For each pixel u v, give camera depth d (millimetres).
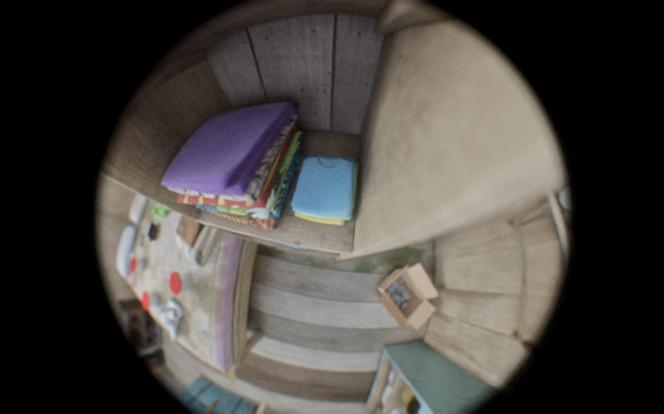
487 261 480
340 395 586
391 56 86
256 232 271
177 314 328
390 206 109
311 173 264
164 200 156
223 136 166
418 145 65
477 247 587
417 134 65
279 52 144
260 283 952
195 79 111
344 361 743
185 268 452
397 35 56
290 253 1045
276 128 167
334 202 244
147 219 507
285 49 139
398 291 964
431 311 694
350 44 130
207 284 447
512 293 255
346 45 133
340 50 145
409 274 863
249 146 145
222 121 181
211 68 128
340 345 802
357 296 954
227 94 227
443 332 620
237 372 588
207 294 431
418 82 51
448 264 847
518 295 222
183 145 158
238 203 172
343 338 827
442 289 830
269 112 175
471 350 327
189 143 162
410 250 1084
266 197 202
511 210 349
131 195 457
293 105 191
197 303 403
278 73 199
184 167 137
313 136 374
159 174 131
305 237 273
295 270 1004
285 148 237
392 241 104
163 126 102
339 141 369
